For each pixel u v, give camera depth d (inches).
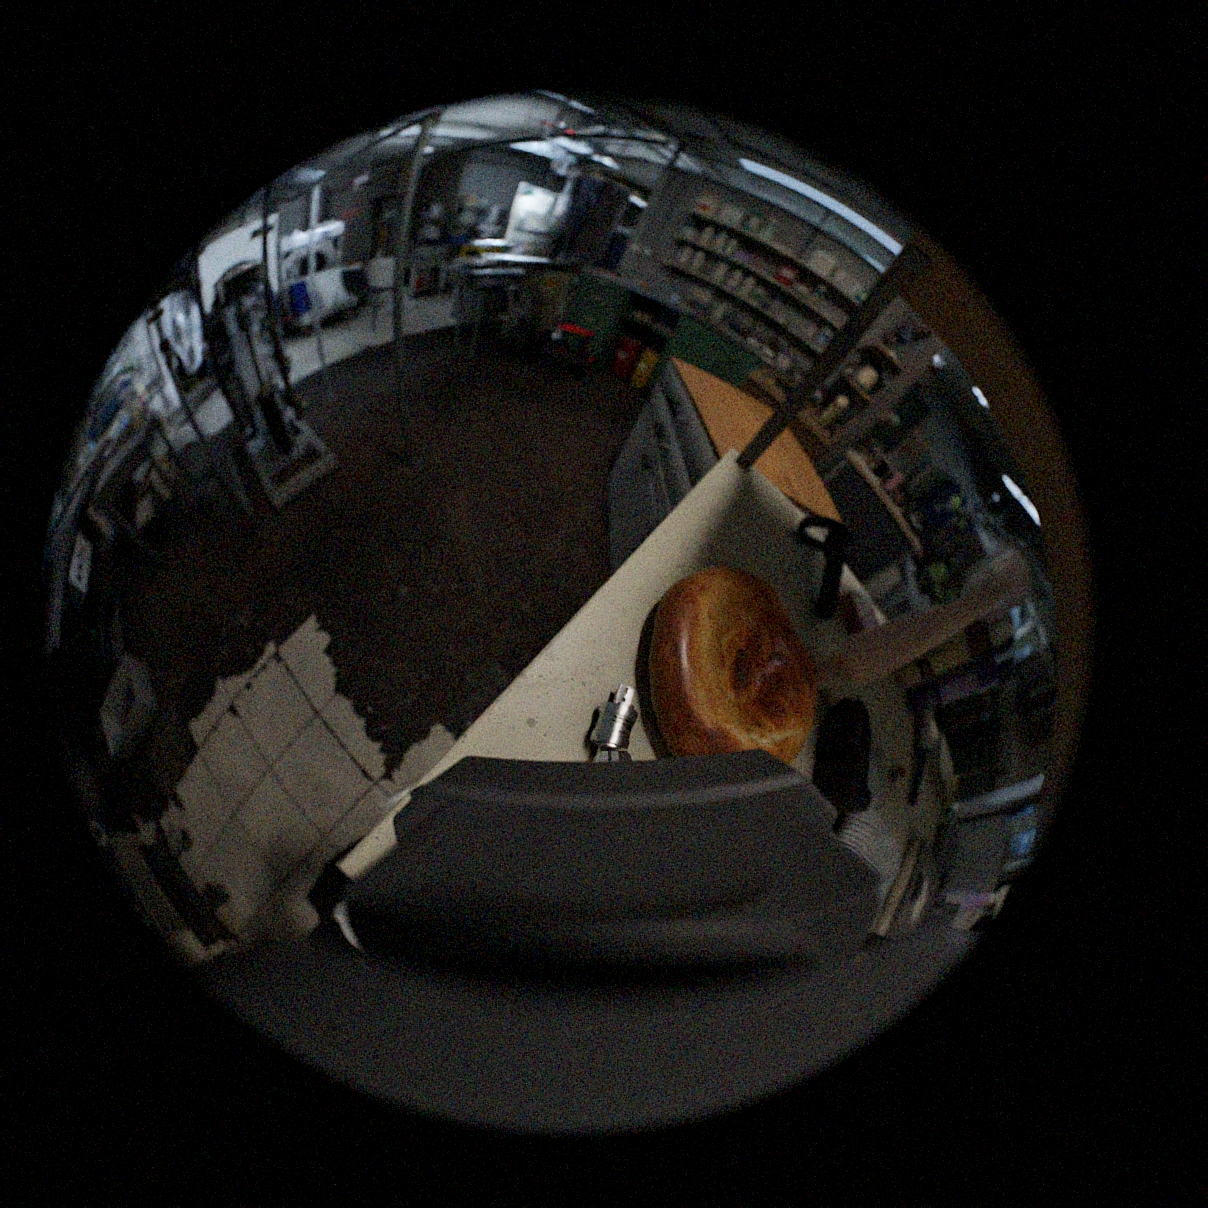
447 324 80.11
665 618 9.75
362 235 60.84
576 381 82.89
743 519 15.61
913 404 91.50
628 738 8.43
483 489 55.87
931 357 14.02
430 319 88.49
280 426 35.10
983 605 4.17
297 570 40.29
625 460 55.68
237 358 19.33
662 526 13.36
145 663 21.11
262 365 25.15
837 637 14.52
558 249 29.94
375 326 79.76
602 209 21.85
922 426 94.34
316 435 51.36
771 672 10.72
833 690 12.81
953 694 10.82
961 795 44.24
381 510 48.66
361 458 51.89
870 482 40.06
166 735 20.23
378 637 41.01
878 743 12.63
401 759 35.76
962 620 5.09
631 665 10.35
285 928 16.64
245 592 35.80
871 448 46.83
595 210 21.82
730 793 2.20
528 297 69.79
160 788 15.12
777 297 48.03
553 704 9.19
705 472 29.44
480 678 43.07
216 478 33.15
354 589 42.36
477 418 64.17
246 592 35.89
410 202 9.70
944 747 14.57
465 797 2.45
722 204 27.62
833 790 8.77
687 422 33.52
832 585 13.51
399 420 58.51
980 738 46.98
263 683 32.35
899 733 13.78
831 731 10.61
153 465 16.32
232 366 23.33
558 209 42.26
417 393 63.96
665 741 8.95
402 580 45.10
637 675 10.26
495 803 2.40
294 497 44.57
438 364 71.97
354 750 33.95
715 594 10.56
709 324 57.38
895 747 13.12
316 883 19.97
